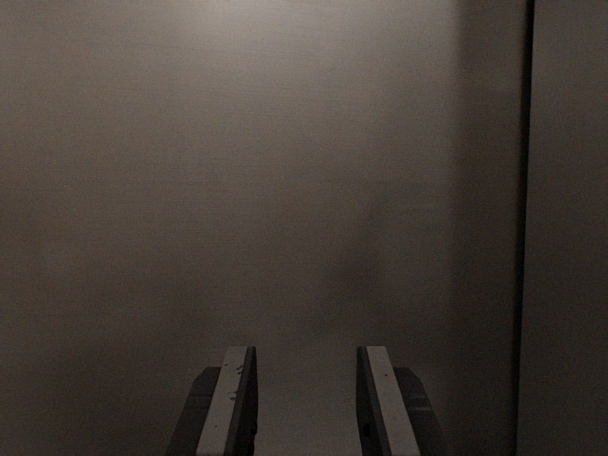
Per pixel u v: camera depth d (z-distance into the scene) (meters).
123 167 0.209
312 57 0.230
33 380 0.205
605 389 0.215
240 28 0.219
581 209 0.228
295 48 0.227
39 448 0.207
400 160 0.246
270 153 0.227
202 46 0.215
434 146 0.251
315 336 0.239
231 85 0.220
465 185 0.257
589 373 0.224
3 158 0.196
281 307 0.233
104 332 0.212
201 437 0.079
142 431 0.219
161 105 0.212
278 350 0.234
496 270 0.266
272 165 0.228
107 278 0.210
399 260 0.249
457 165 0.255
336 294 0.241
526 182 0.268
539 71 0.254
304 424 0.241
